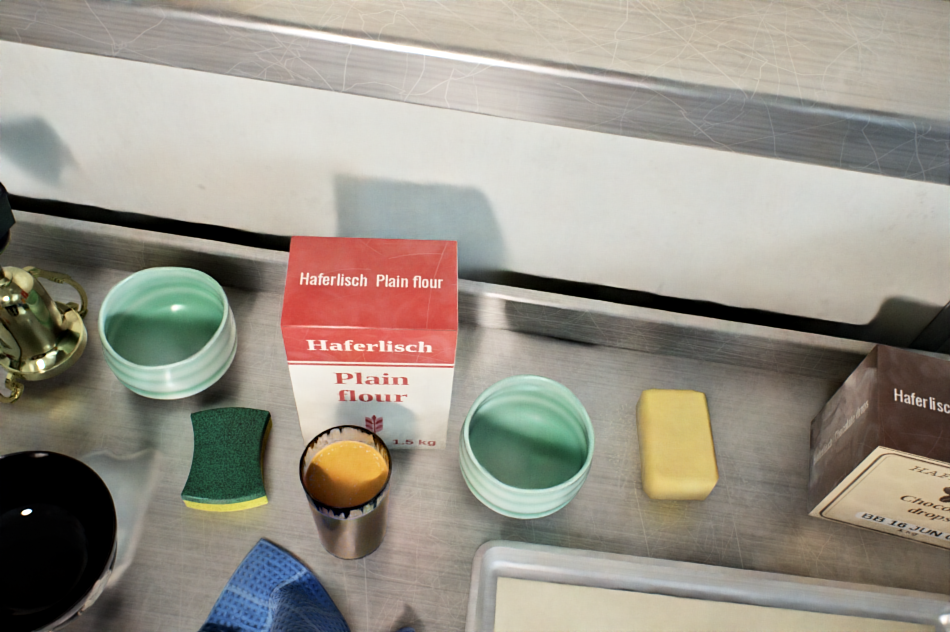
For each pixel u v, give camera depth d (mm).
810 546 813
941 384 744
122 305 839
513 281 932
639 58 322
